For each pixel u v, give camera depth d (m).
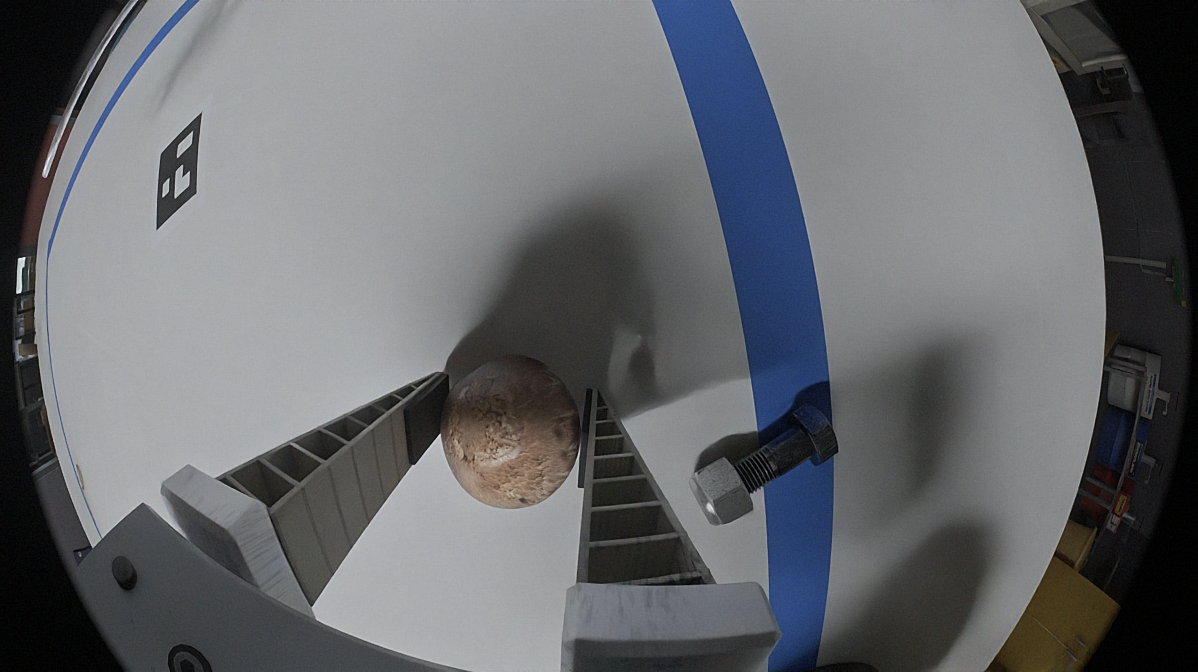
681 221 0.136
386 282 0.133
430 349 0.137
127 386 0.126
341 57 0.121
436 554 0.146
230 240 0.126
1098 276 0.159
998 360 0.153
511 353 0.138
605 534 0.068
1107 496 0.677
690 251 0.138
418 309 0.135
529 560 0.148
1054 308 0.154
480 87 0.127
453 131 0.129
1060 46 0.239
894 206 0.140
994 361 0.152
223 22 0.107
